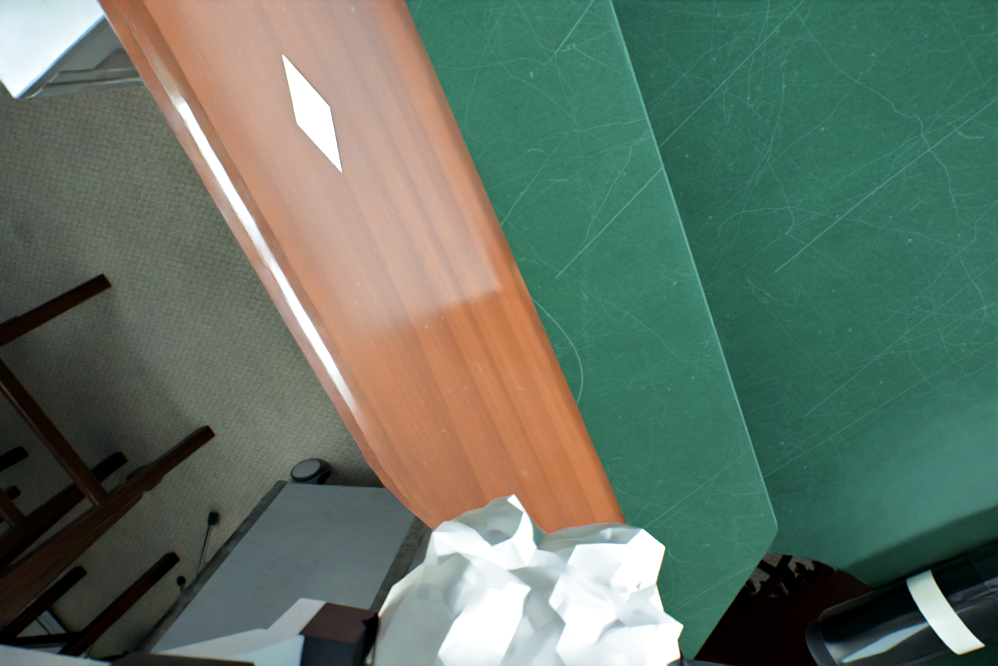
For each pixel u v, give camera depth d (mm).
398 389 225
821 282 210
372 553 1089
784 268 211
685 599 235
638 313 188
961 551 243
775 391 232
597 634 89
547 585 93
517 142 173
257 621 987
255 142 194
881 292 207
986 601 221
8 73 482
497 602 88
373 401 231
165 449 1516
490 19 161
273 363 1301
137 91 1091
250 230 219
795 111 189
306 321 230
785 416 236
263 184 200
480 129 174
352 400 242
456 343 210
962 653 231
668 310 186
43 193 1248
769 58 185
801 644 344
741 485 207
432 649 84
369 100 179
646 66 194
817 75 184
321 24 173
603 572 99
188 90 196
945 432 223
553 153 172
